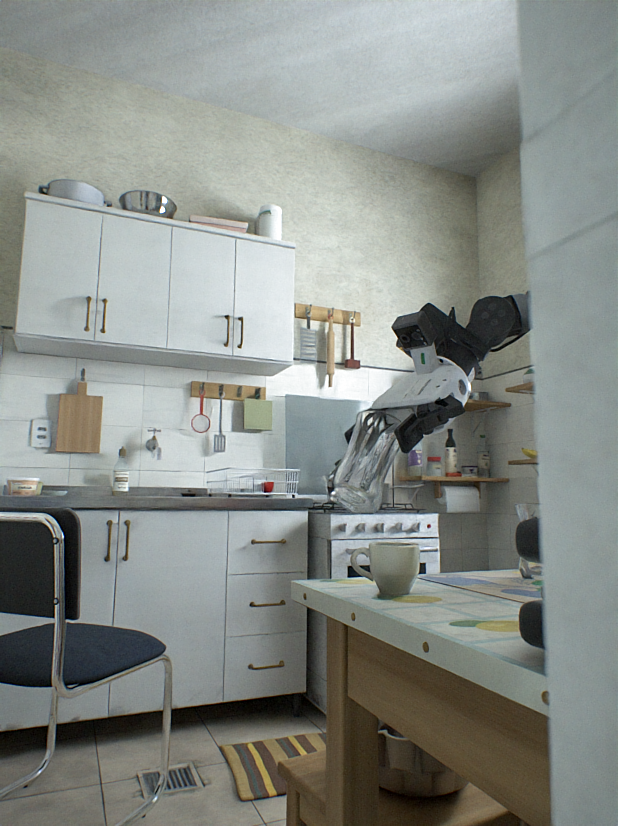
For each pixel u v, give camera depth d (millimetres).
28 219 2328
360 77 2845
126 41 2633
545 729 419
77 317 2354
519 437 3210
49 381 2570
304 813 907
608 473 93
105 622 2077
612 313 95
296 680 2325
